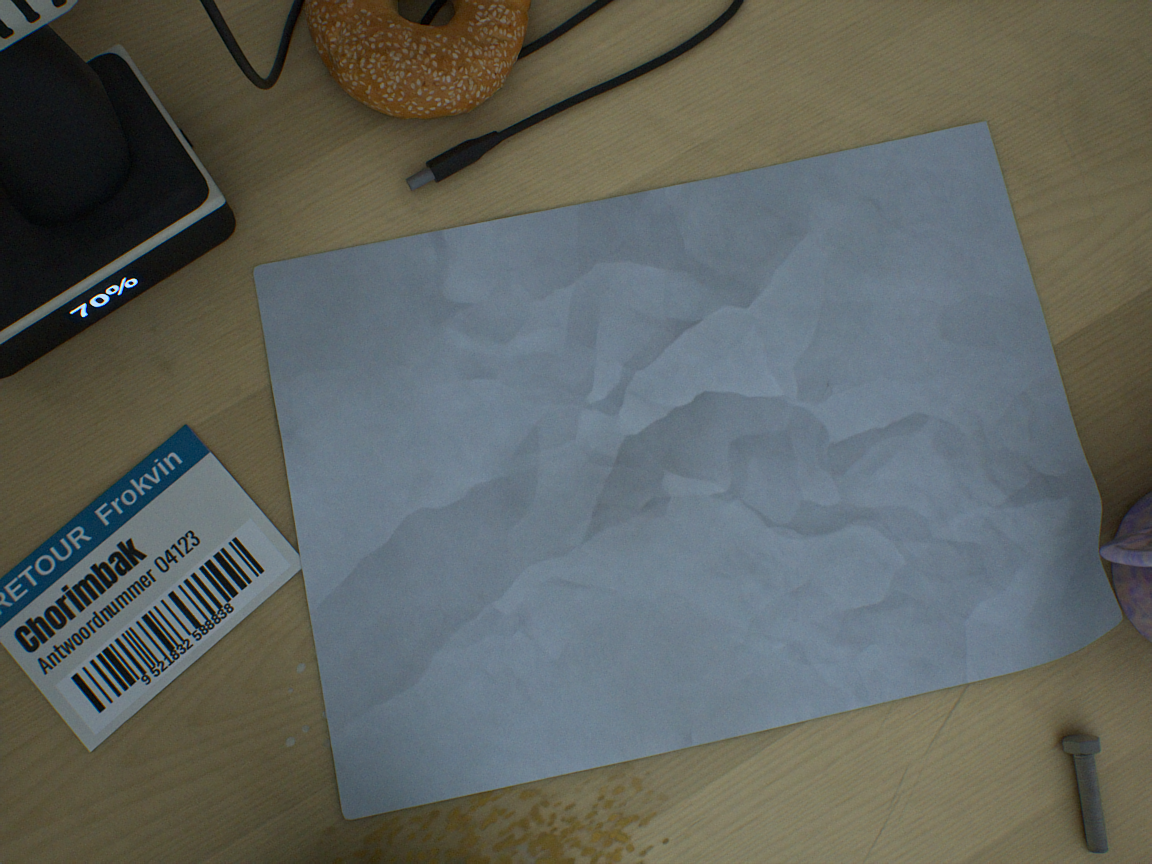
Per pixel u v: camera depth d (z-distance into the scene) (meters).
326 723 0.410
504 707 0.411
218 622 0.413
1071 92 0.458
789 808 0.410
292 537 0.420
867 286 0.441
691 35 0.458
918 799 0.411
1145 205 0.451
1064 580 0.415
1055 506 0.427
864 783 0.412
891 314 0.439
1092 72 0.460
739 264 0.442
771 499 0.426
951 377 0.436
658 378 0.433
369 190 0.443
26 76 0.317
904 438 0.431
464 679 0.413
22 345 0.406
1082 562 0.409
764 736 0.413
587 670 0.414
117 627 0.412
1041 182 0.452
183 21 0.453
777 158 0.450
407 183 0.444
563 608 0.417
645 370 0.434
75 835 0.401
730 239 0.443
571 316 0.436
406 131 0.448
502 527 0.422
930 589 0.423
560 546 0.421
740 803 0.409
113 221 0.392
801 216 0.445
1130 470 0.433
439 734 0.409
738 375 0.434
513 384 0.431
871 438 0.431
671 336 0.436
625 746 0.410
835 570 0.423
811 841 0.408
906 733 0.415
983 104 0.456
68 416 0.426
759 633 0.418
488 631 0.415
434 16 0.454
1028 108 0.457
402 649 0.414
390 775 0.406
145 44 0.451
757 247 0.443
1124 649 0.422
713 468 0.428
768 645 0.418
